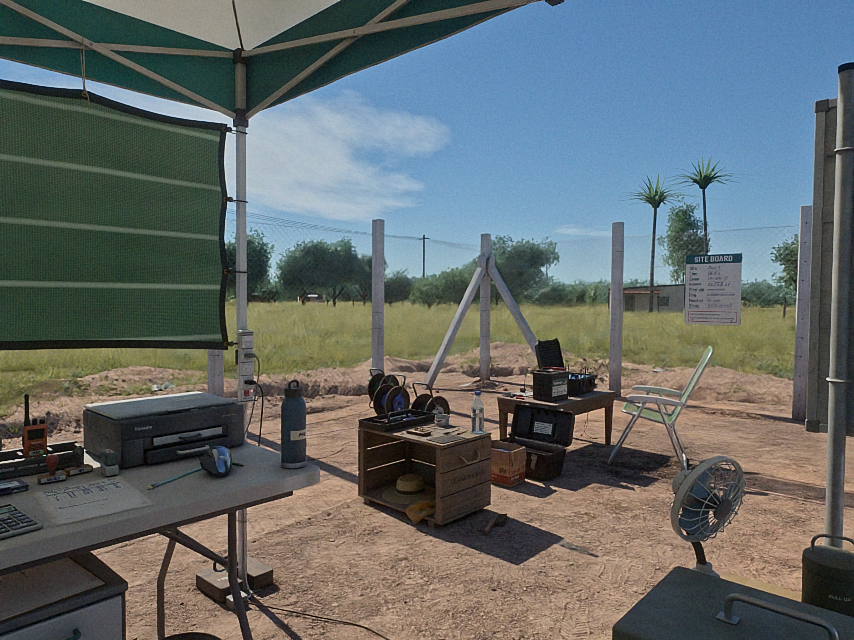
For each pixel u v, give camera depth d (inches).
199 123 90.68
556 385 178.42
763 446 197.82
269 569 100.87
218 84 94.59
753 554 113.99
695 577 33.75
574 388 189.04
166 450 69.71
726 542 119.53
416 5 70.18
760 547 117.23
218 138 93.19
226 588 94.59
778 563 110.08
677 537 121.88
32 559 47.67
